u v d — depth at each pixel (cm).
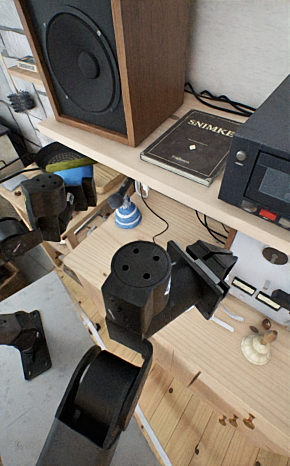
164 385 127.6
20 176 114.6
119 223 98.1
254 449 110.9
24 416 63.2
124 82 40.3
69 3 37.5
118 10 33.1
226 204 39.5
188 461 109.1
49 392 66.4
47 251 151.5
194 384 97.8
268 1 48.6
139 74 41.7
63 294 84.2
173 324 74.6
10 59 120.7
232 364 67.3
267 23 50.9
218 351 69.5
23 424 62.2
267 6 49.2
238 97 63.9
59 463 20.9
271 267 58.7
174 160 45.1
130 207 96.3
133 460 57.3
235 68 60.0
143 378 24.1
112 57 39.4
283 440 67.9
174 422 117.9
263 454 109.7
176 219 101.2
